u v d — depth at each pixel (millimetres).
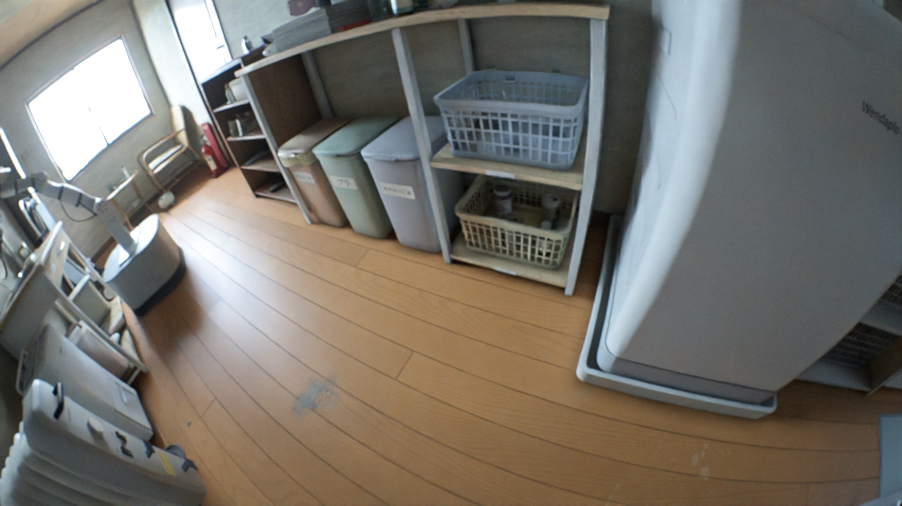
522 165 753
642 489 481
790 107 166
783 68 148
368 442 703
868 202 127
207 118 2064
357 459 669
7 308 314
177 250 1430
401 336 934
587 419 653
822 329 258
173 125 2336
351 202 1184
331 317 1026
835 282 211
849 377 333
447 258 1103
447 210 1136
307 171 1177
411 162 880
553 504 519
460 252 1080
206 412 781
